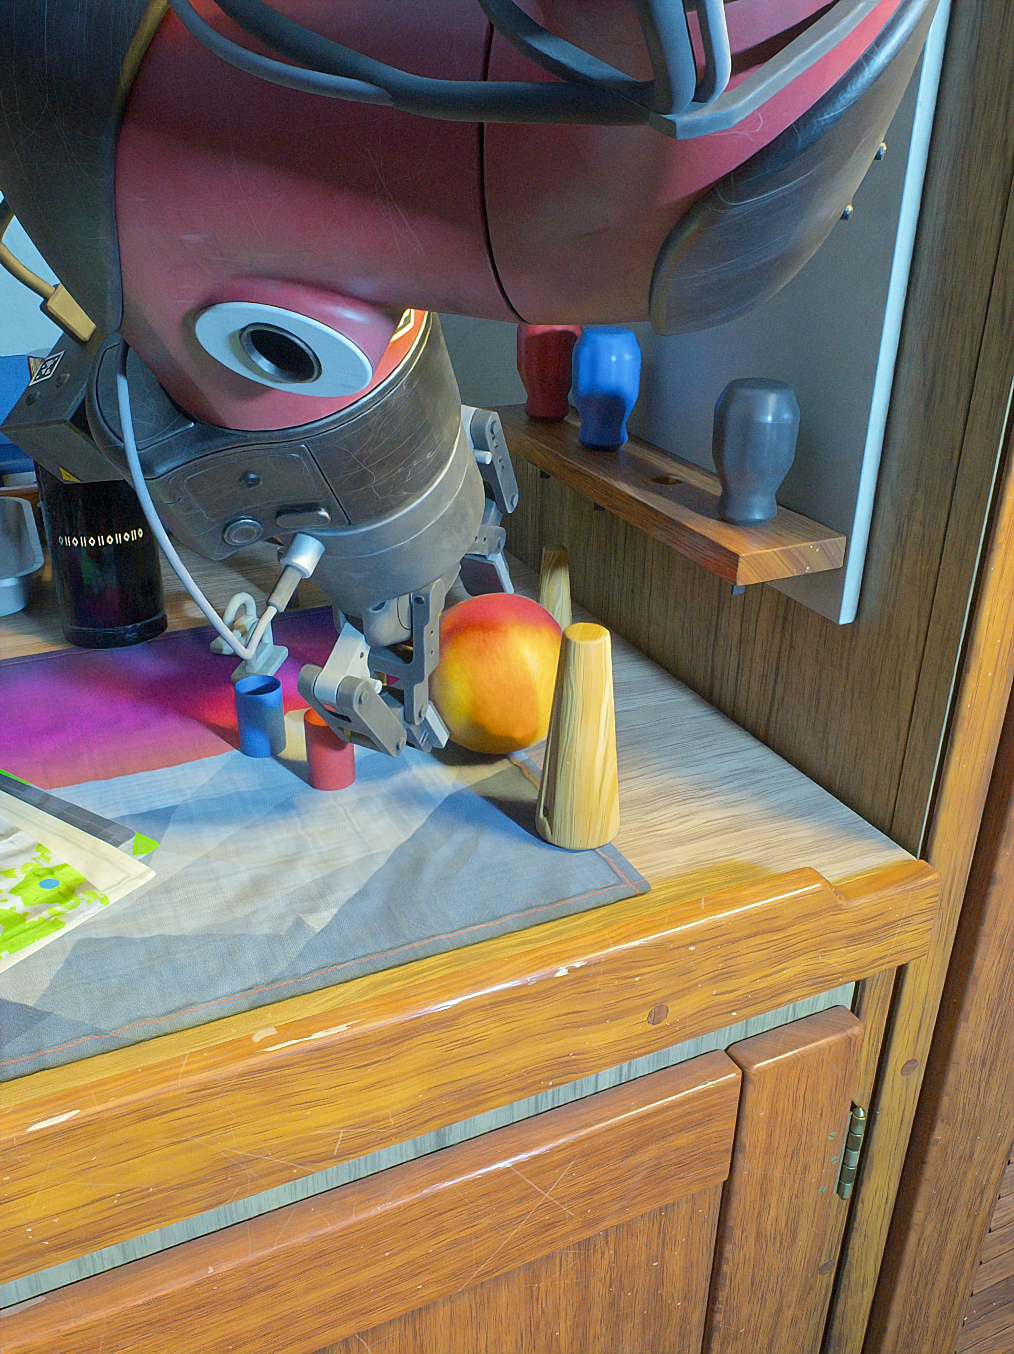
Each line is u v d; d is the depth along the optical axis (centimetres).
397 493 37.0
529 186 21.8
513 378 72.6
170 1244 39.7
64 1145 33.7
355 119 22.6
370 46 22.0
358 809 50.7
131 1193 35.5
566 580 60.5
